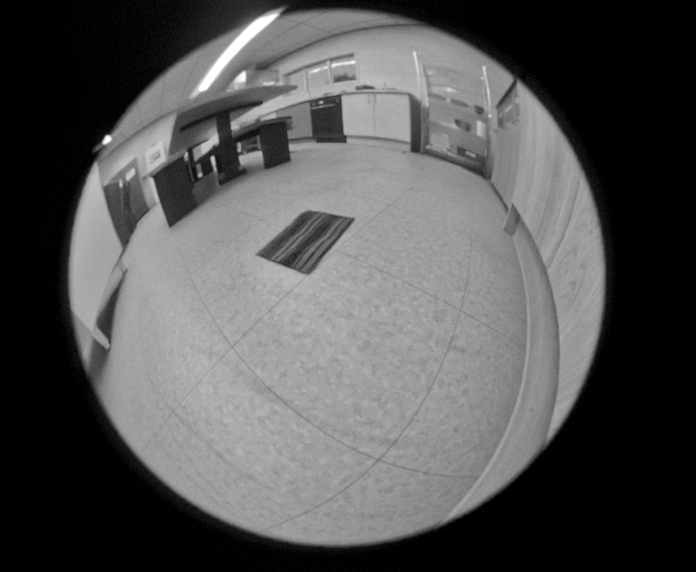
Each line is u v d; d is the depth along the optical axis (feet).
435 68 1.954
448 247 1.407
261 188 2.696
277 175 3.191
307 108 6.051
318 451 0.518
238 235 1.697
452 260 1.295
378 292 1.131
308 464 0.457
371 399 0.707
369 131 5.726
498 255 1.329
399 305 1.057
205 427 0.498
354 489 0.326
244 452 0.452
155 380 0.589
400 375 0.775
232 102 1.865
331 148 5.593
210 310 1.077
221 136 2.692
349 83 5.107
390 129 5.158
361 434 0.581
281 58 3.836
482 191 2.882
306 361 0.860
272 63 4.336
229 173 3.597
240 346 0.907
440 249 1.389
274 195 2.349
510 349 0.696
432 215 1.791
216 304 1.113
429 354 0.828
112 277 1.739
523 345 0.667
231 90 1.408
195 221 2.244
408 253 1.362
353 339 0.934
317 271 1.277
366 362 0.842
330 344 0.922
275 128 3.237
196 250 1.623
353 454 0.502
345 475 0.406
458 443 0.409
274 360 0.860
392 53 2.147
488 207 2.201
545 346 0.392
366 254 1.370
